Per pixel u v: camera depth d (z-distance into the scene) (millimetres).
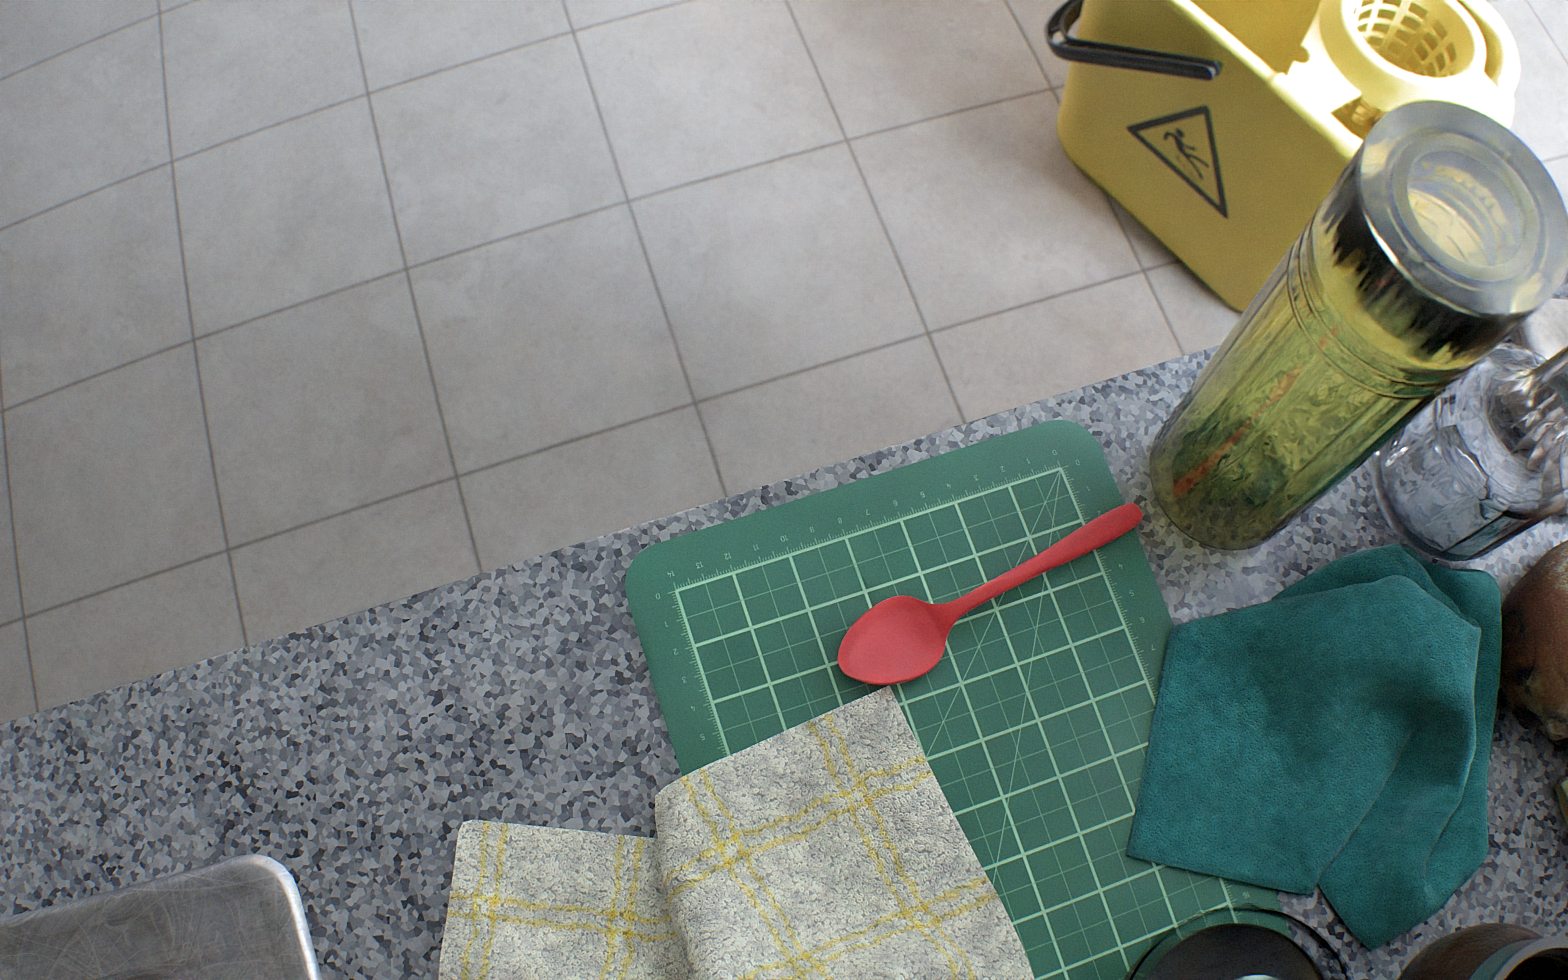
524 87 1703
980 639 542
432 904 509
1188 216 1516
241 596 1476
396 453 1533
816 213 1635
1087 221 1632
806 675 537
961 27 1733
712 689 536
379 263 1617
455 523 1504
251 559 1490
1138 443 573
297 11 1757
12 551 1493
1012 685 535
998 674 537
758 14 1740
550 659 543
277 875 509
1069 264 1612
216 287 1609
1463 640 500
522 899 505
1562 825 513
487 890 506
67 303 1606
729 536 557
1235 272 1515
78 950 497
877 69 1709
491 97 1698
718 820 506
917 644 536
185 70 1728
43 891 507
